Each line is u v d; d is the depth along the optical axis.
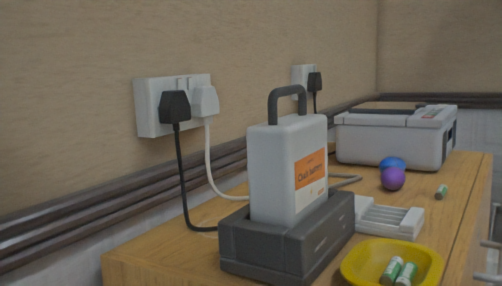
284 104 1.062
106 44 0.592
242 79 0.890
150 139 0.673
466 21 1.557
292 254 0.448
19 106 0.495
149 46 0.660
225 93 0.840
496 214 1.540
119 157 0.622
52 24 0.523
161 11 0.678
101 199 0.574
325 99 1.294
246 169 0.925
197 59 0.760
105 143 0.600
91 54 0.572
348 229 0.566
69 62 0.546
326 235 0.495
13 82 0.488
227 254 0.493
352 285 0.471
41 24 0.512
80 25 0.556
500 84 1.540
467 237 0.584
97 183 0.593
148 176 0.645
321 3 1.218
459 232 0.600
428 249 0.500
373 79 1.715
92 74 0.575
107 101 0.598
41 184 0.524
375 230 0.590
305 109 0.544
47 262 0.538
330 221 0.503
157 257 0.557
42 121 0.520
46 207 0.513
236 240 0.483
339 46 1.365
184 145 0.743
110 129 0.606
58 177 0.542
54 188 0.539
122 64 0.617
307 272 0.458
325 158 0.553
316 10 1.192
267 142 0.467
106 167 0.604
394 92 1.716
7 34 0.479
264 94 0.973
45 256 0.535
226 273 0.507
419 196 0.746
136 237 0.623
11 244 0.474
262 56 0.954
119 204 0.598
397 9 1.667
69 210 0.534
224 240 0.492
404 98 1.693
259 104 0.956
